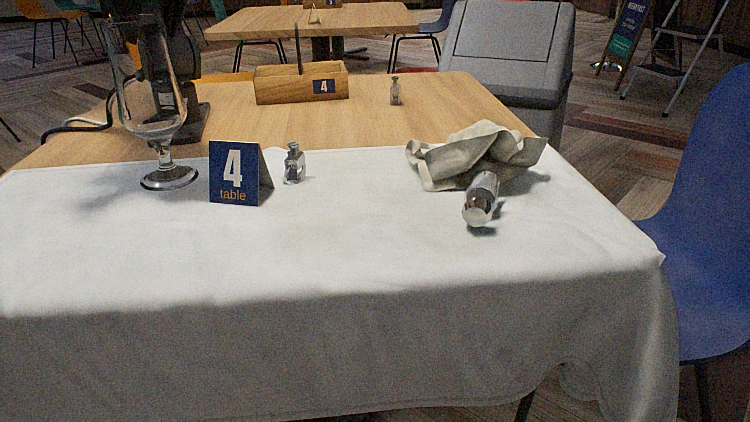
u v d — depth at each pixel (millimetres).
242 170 545
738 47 4588
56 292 416
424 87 974
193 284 422
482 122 637
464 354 459
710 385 1239
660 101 3358
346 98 915
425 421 1175
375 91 958
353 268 439
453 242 475
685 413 1169
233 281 424
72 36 6680
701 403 804
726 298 801
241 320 418
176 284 422
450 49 1422
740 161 845
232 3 7857
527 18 1364
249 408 470
